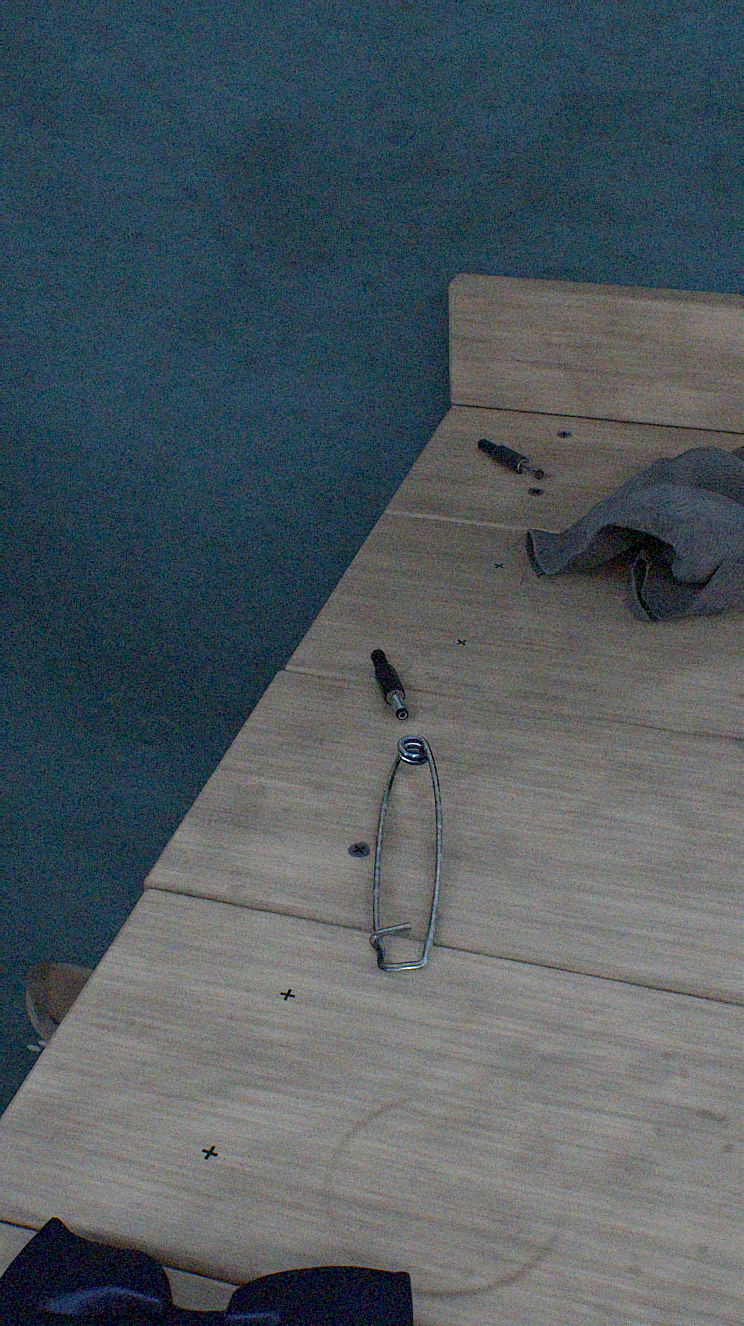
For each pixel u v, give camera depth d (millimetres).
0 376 1063
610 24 821
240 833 632
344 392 988
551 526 822
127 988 564
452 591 773
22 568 1149
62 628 1169
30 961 1395
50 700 1213
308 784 655
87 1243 466
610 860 609
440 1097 518
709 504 716
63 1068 535
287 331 977
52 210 982
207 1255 473
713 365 878
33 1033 1451
